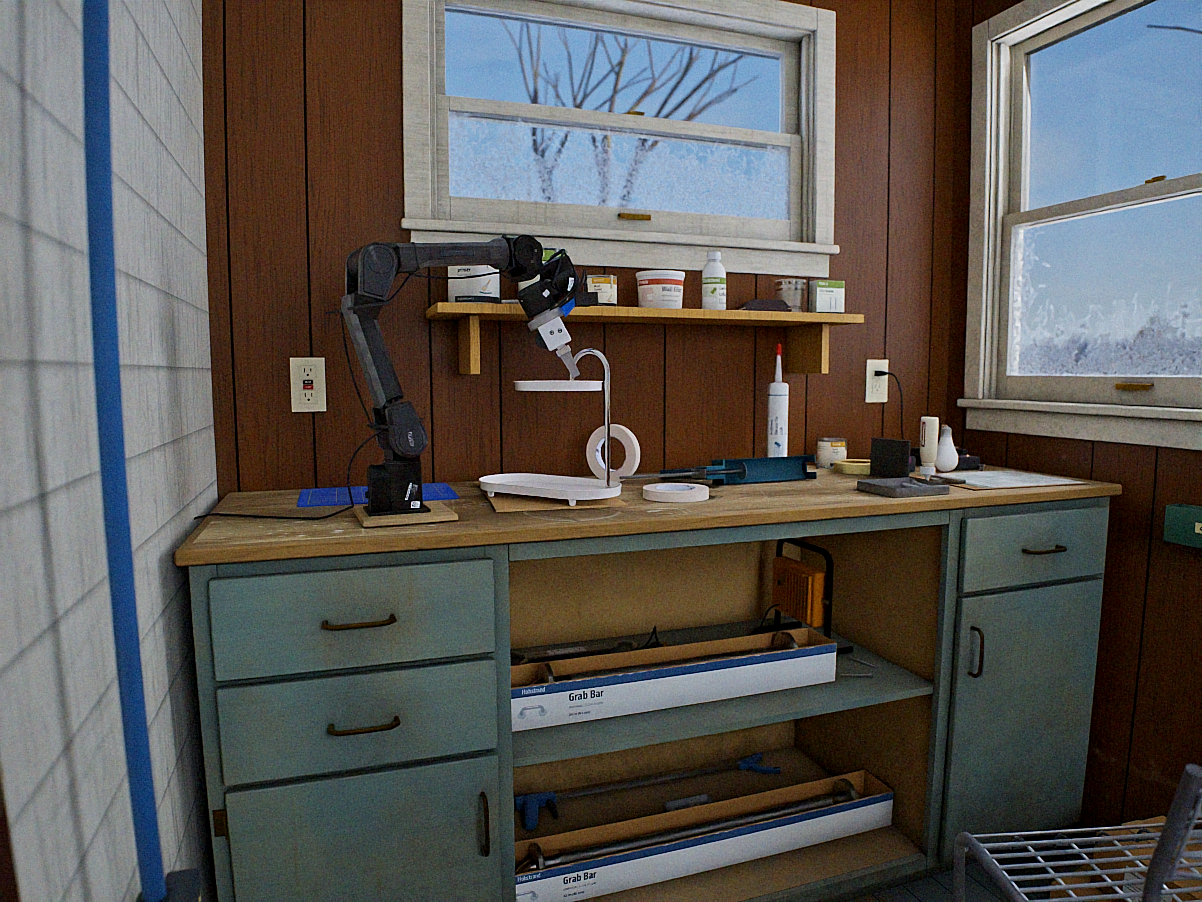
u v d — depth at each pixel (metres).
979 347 2.025
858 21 1.957
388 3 1.586
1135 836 1.083
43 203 0.652
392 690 1.161
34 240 0.631
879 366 2.073
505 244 1.332
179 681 1.132
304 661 1.114
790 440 2.009
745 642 1.634
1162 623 1.580
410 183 1.626
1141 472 1.618
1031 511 1.579
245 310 1.558
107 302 0.640
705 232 1.908
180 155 1.268
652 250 1.821
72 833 0.654
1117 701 1.682
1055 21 1.799
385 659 1.153
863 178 2.006
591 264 1.776
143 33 1.009
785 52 1.968
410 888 1.200
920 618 1.609
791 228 1.986
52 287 0.673
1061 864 1.031
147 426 1.011
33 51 0.624
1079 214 1.793
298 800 1.130
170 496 1.135
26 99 0.611
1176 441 1.530
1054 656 1.618
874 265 2.042
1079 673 1.650
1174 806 0.696
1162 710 1.580
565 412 1.803
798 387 2.001
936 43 2.042
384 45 1.593
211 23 1.481
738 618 1.992
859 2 1.952
